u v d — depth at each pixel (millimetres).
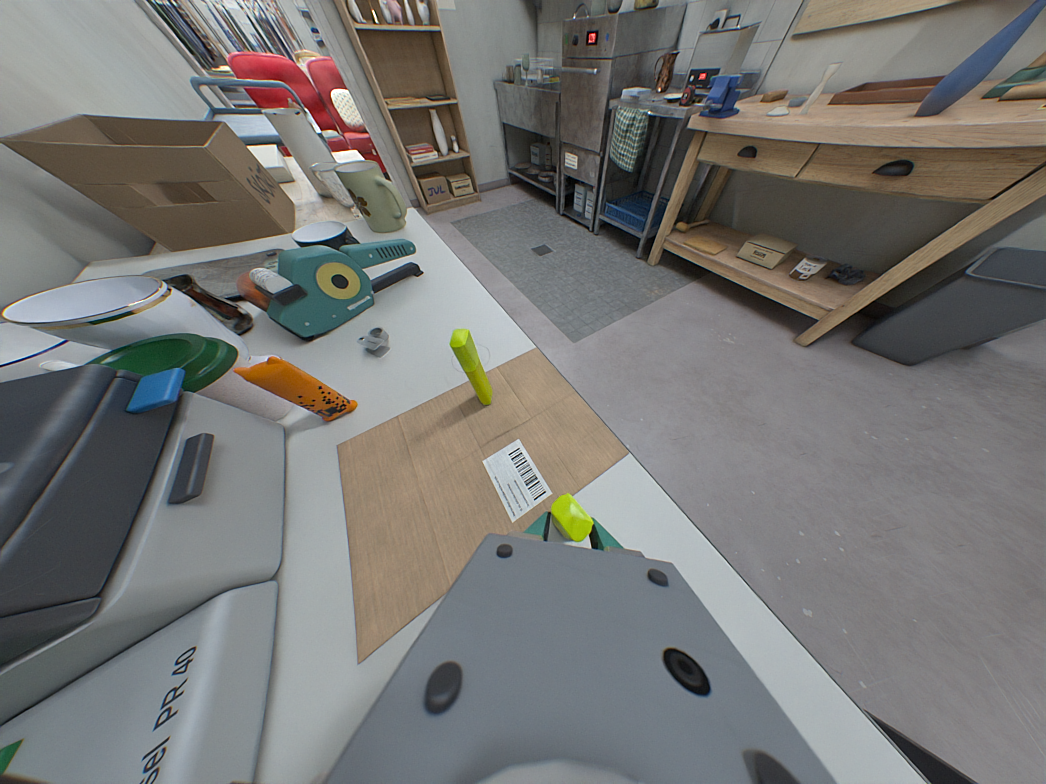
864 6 1280
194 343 250
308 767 170
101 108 873
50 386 180
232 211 626
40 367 308
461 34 2420
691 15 1707
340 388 343
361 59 2162
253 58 3010
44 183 588
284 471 268
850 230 1540
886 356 1434
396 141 2525
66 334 244
